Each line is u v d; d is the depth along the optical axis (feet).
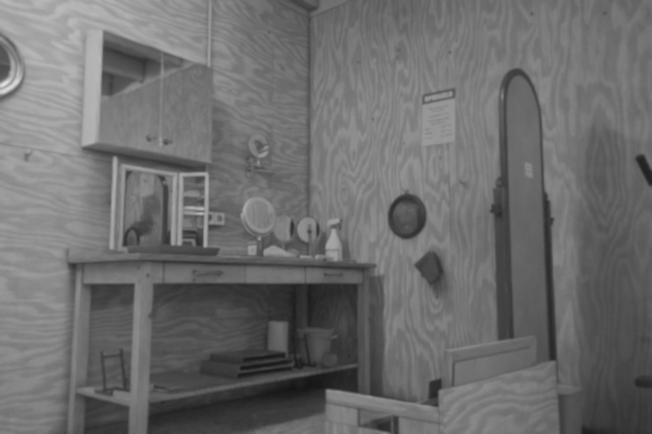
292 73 12.337
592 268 8.506
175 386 7.906
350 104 11.882
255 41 11.590
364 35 11.787
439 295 10.141
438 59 10.562
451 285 10.003
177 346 9.734
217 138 10.686
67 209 8.507
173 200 9.324
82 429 8.184
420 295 10.397
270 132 11.720
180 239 9.299
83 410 8.212
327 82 12.367
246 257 8.467
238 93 11.151
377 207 11.201
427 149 10.555
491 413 4.867
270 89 11.808
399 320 10.650
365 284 10.673
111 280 7.794
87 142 8.602
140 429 7.103
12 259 7.902
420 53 10.836
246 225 11.063
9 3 8.125
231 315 10.638
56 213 8.384
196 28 10.510
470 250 9.818
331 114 12.212
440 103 10.450
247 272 8.589
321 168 12.275
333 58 12.308
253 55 11.521
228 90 10.969
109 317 8.872
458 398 4.478
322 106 12.406
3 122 7.945
